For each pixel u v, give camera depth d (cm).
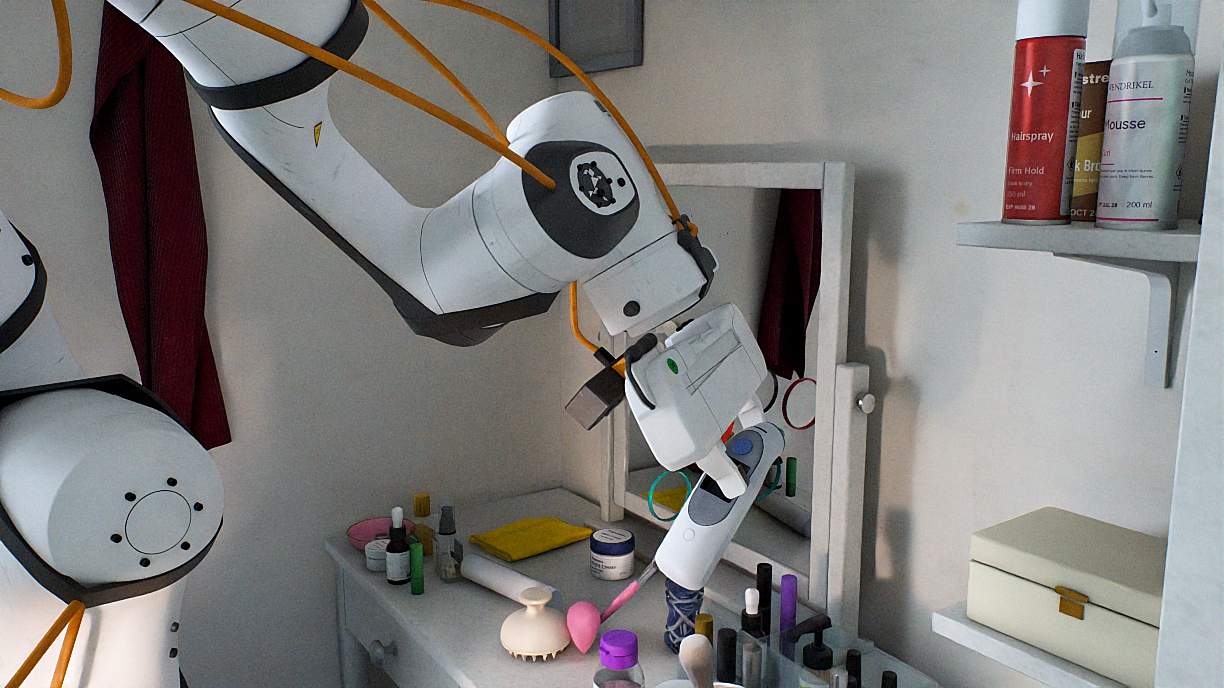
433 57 63.8
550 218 61.6
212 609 141.8
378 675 158.5
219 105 55.3
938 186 101.3
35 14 119.3
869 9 106.5
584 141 67.6
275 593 146.7
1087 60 87.1
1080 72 71.9
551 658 110.5
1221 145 25.5
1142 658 69.7
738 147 126.1
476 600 125.3
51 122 121.8
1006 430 97.6
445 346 156.6
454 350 157.6
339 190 63.0
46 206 122.7
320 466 147.7
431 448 157.9
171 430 53.7
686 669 79.0
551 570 134.5
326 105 62.3
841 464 107.2
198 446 54.7
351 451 150.2
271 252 139.0
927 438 105.7
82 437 51.4
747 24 122.5
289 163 59.8
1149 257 64.7
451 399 158.6
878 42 105.9
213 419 133.1
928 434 105.5
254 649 146.2
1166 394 84.3
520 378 165.5
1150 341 84.2
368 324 148.7
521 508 159.0
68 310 125.8
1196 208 80.8
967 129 97.8
